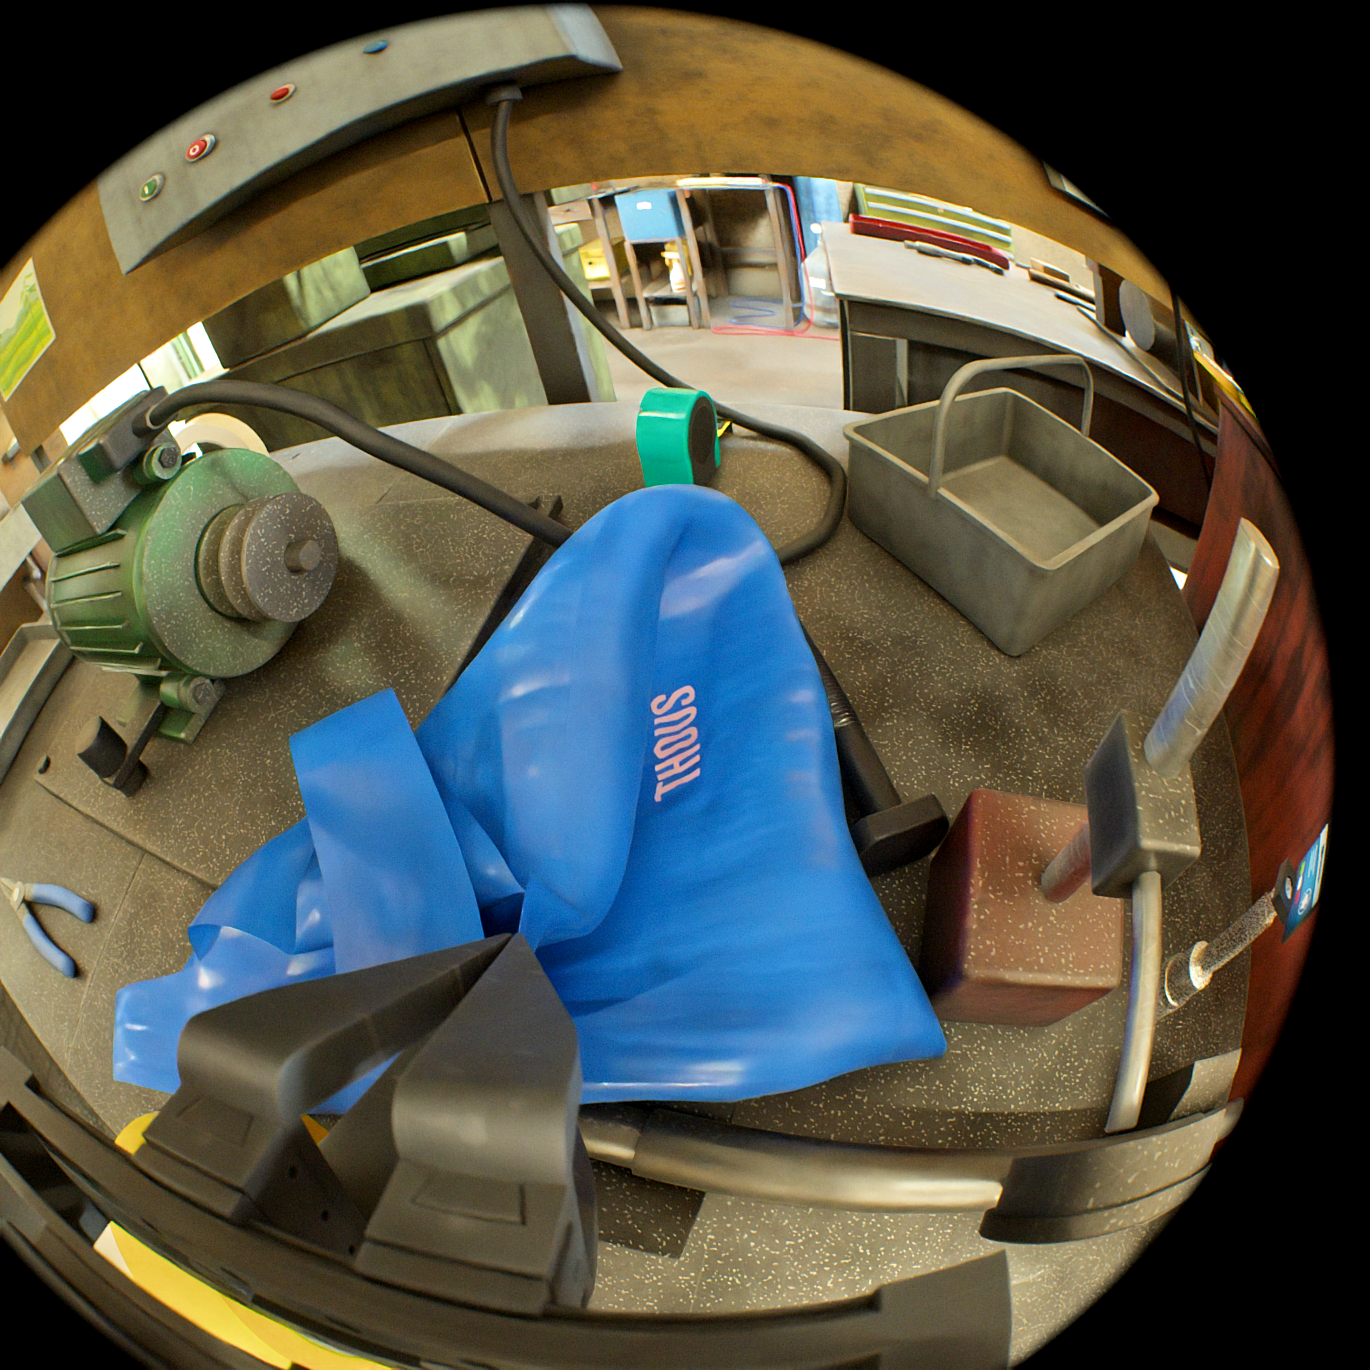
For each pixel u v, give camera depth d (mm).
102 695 379
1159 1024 134
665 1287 142
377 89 155
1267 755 159
